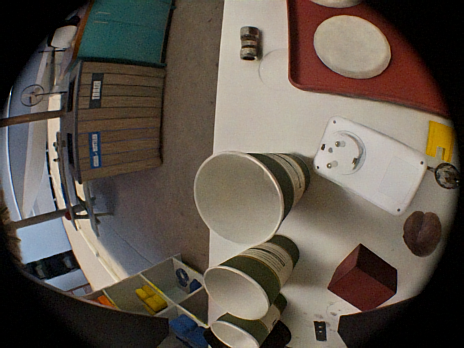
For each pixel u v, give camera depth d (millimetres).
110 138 1432
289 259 223
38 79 3286
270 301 169
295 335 280
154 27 1369
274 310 246
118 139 1492
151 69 1525
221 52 265
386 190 143
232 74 264
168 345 1266
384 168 142
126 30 1189
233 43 250
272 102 239
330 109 199
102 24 1001
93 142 1319
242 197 228
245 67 249
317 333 248
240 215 209
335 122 171
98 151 1371
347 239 211
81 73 1058
